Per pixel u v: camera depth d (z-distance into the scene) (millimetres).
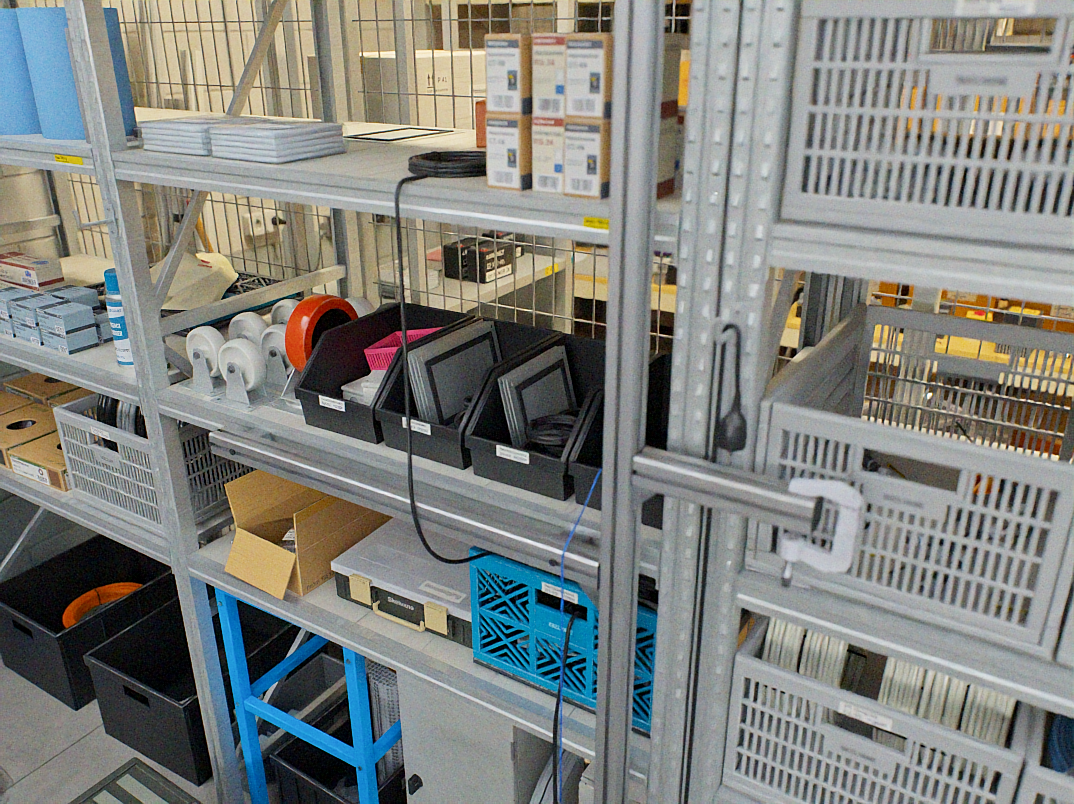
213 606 1974
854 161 1169
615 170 958
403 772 2076
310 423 1561
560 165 1128
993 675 997
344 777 2319
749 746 1342
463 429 1366
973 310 3522
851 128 906
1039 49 1184
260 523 1836
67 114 1696
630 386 1039
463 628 1566
